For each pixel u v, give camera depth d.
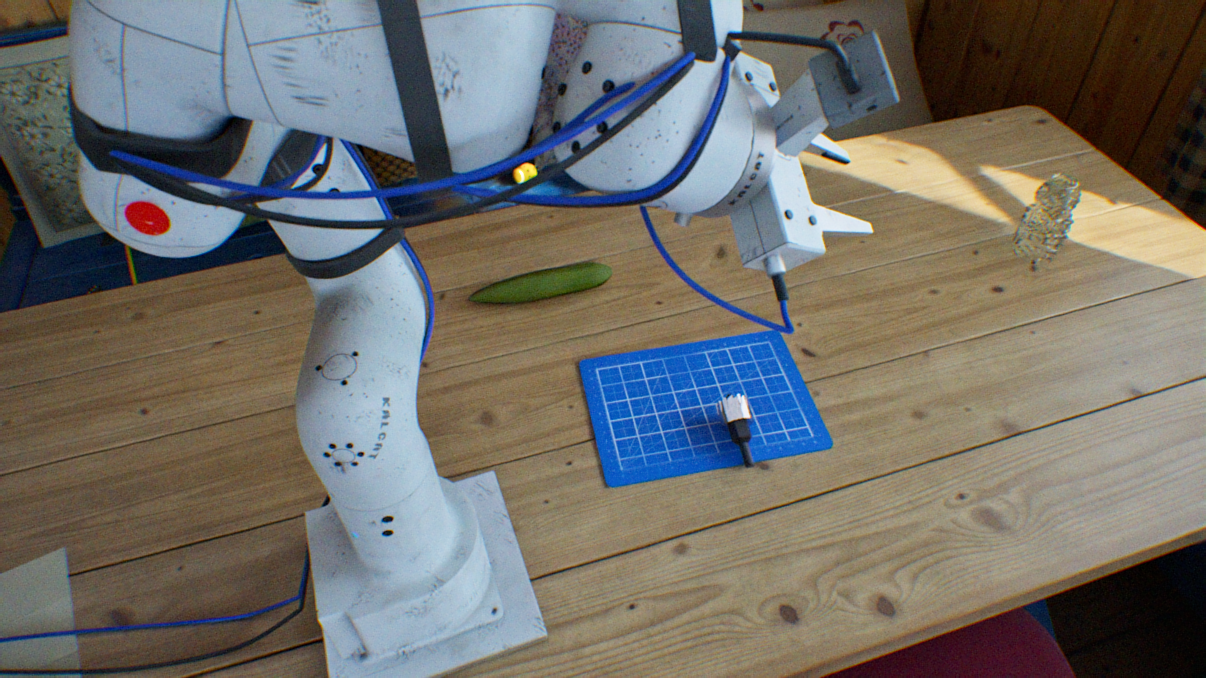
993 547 0.748
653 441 0.840
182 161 0.367
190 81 0.339
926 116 1.690
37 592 0.735
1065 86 1.683
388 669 0.669
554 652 0.689
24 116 1.432
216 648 0.696
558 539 0.765
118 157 0.355
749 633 0.697
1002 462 0.815
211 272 1.052
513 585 0.721
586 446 0.841
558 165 0.352
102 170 0.363
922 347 0.929
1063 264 1.026
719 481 0.807
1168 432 0.835
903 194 1.137
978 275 1.014
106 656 0.692
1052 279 1.006
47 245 1.583
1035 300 0.980
